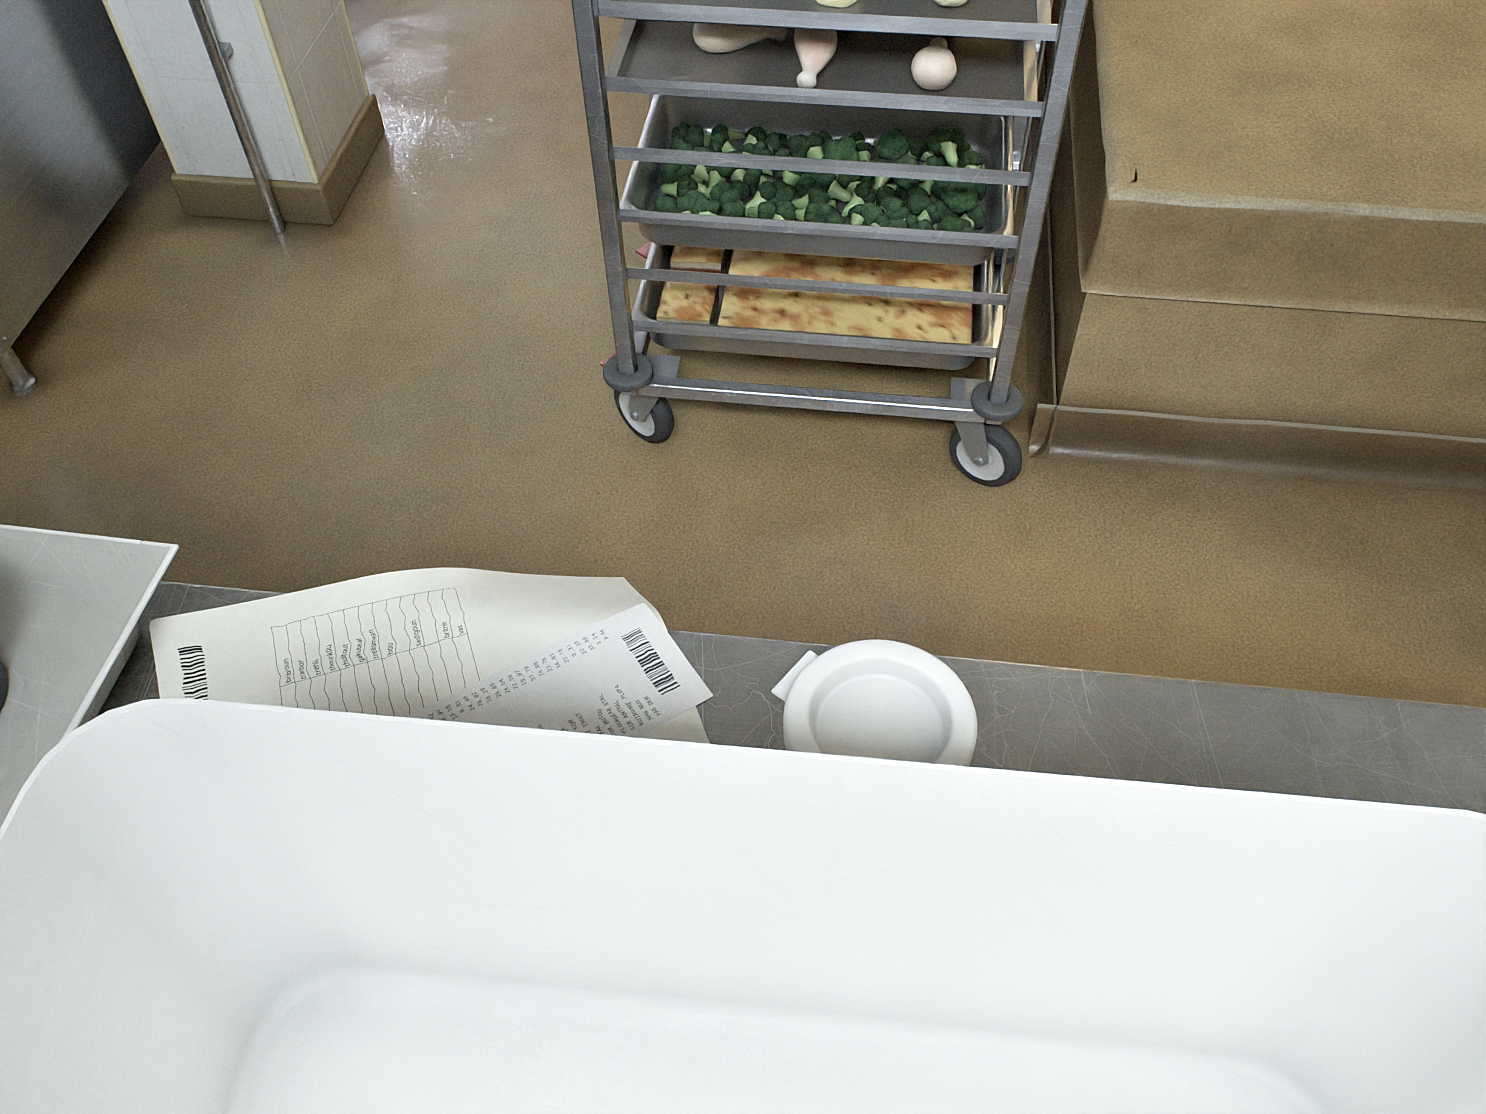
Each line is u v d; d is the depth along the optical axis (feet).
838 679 1.536
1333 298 5.779
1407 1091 1.224
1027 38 4.663
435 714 1.703
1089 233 5.947
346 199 8.127
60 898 1.091
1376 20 6.401
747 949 1.333
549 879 1.264
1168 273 5.787
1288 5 6.503
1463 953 1.116
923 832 1.124
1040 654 5.891
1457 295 5.702
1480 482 6.500
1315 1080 1.356
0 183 6.619
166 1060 1.257
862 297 6.209
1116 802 1.057
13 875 1.033
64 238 7.170
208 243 7.897
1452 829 1.033
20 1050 1.048
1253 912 1.166
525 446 6.767
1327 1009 1.278
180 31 7.083
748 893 1.242
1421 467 6.497
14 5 6.601
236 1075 1.390
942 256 5.569
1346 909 1.144
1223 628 5.975
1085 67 6.689
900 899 1.218
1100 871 1.141
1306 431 6.406
